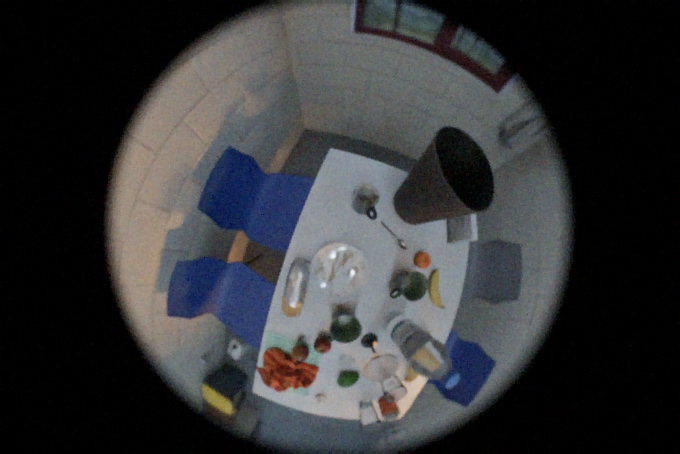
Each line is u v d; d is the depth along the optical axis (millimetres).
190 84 228
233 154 522
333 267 449
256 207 767
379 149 1442
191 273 443
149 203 278
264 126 851
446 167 371
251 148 833
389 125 1136
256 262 1136
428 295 437
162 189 327
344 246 455
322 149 1415
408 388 335
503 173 826
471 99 539
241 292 669
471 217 375
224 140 584
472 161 282
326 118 1270
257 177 735
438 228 495
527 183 551
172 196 390
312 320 412
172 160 334
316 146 1424
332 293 426
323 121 1320
